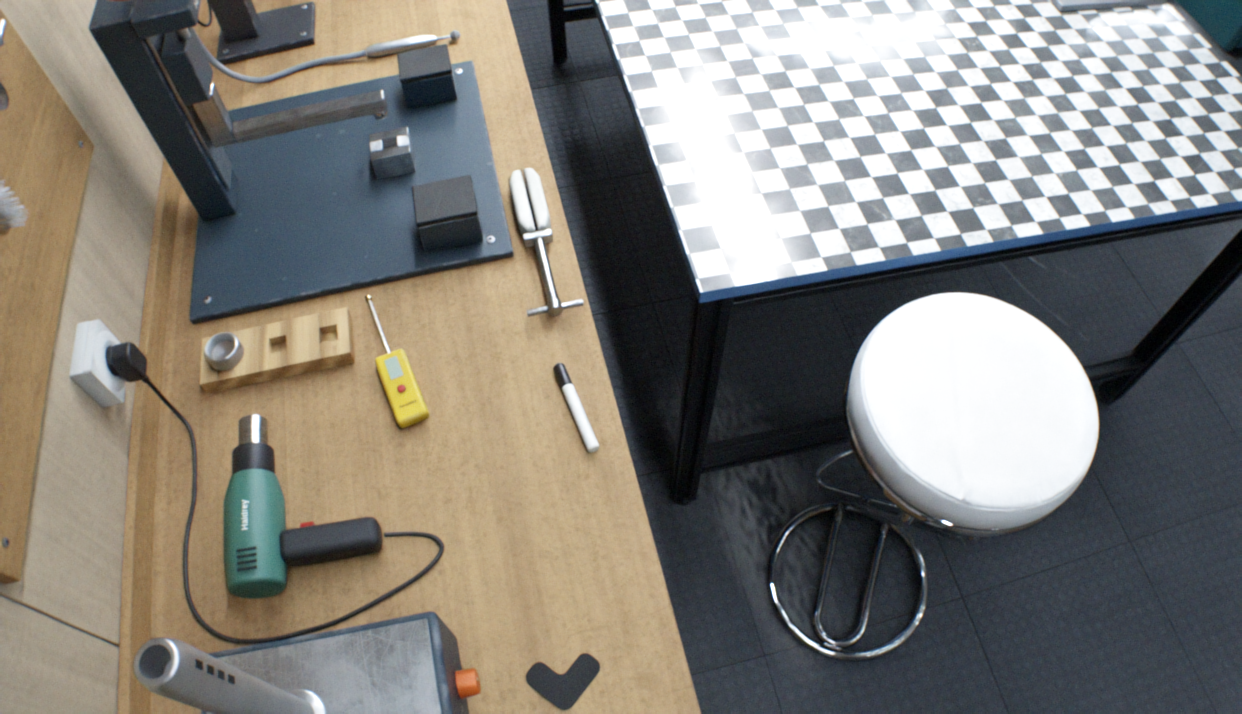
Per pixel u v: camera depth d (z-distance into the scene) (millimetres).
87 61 1059
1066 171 1332
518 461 1042
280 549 930
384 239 1224
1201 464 1972
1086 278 2307
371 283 1190
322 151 1333
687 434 1623
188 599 940
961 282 2302
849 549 1889
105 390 927
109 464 944
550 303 1139
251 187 1294
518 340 1140
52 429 832
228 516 933
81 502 861
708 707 1707
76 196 943
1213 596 1783
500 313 1166
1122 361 1901
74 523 837
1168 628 1748
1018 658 1733
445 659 796
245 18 1476
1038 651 1739
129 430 1016
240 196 1284
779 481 1987
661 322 2243
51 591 765
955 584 1833
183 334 1159
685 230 1263
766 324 2234
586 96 2748
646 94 1436
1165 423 2041
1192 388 2097
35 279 821
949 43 1522
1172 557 1841
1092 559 1849
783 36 1528
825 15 1567
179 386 1110
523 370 1114
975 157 1348
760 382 2137
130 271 1107
